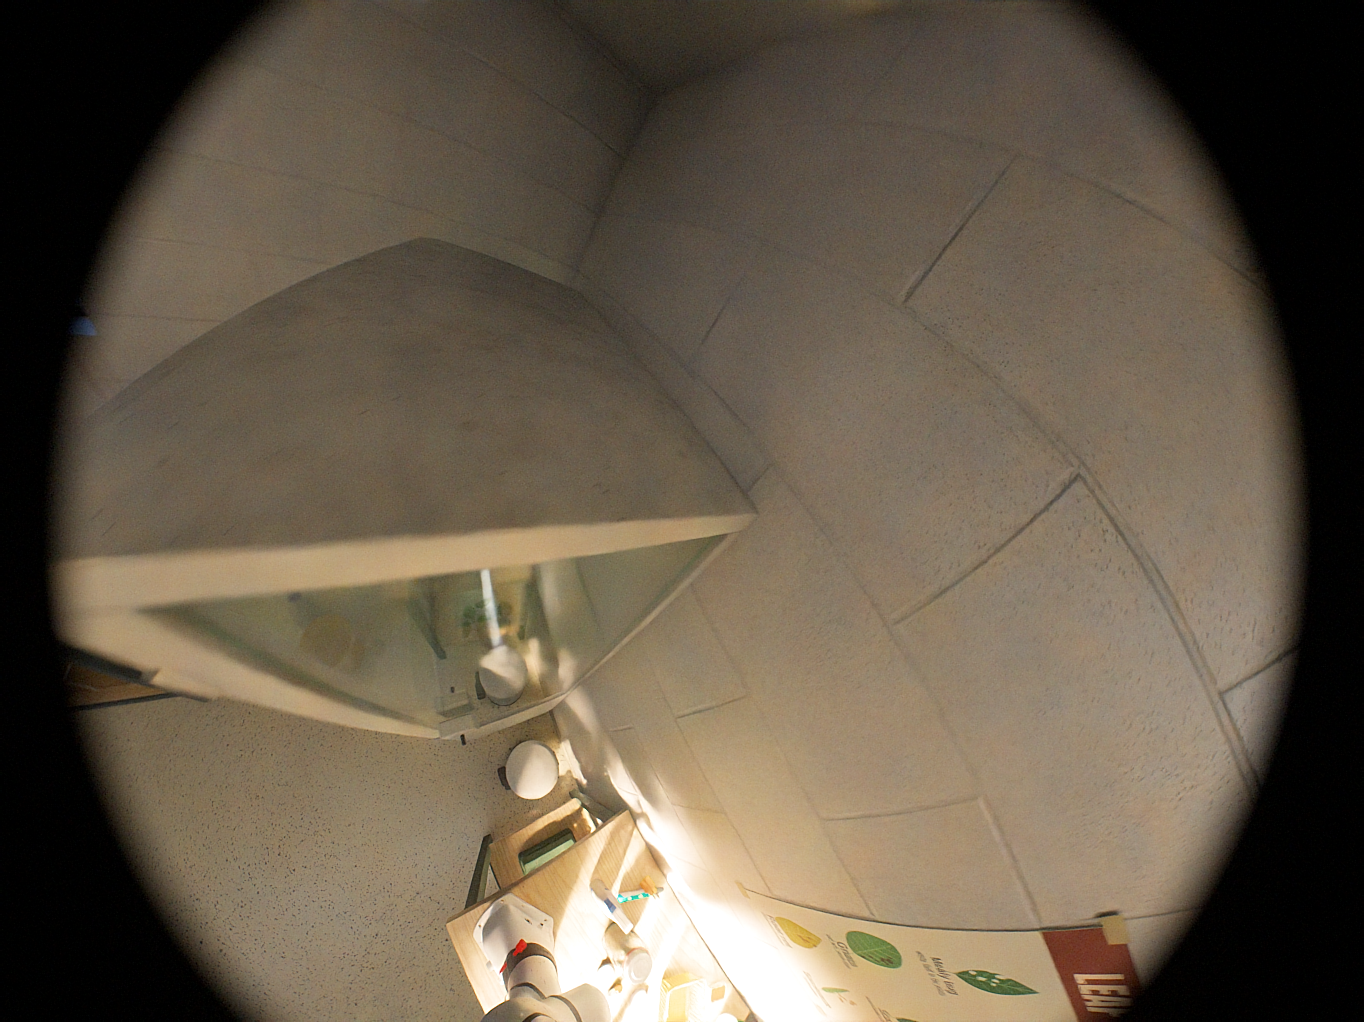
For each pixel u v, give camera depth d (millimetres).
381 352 106
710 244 306
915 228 129
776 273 242
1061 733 70
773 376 264
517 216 499
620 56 241
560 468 148
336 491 59
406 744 748
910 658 174
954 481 149
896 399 177
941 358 144
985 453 129
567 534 130
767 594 287
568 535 131
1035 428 98
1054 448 89
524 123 310
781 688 272
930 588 165
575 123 361
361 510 64
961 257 110
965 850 99
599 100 330
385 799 548
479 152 316
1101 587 64
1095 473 67
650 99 363
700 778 380
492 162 351
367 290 126
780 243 231
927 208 116
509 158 364
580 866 447
